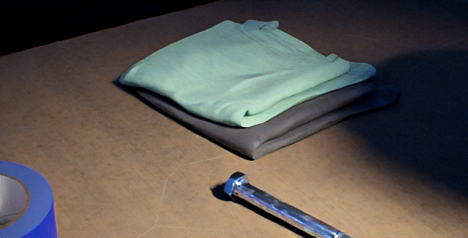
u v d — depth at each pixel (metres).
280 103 0.831
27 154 0.787
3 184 0.677
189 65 0.874
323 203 0.728
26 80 0.906
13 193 0.676
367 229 0.698
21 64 0.936
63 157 0.783
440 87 0.900
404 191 0.743
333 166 0.775
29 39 2.323
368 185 0.750
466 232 0.694
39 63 0.938
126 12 2.463
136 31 1.007
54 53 0.959
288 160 0.783
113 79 0.908
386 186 0.749
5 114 0.846
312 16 1.047
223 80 0.858
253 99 0.817
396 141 0.811
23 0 2.488
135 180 0.754
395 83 0.907
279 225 0.703
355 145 0.805
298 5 1.074
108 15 2.439
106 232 0.692
